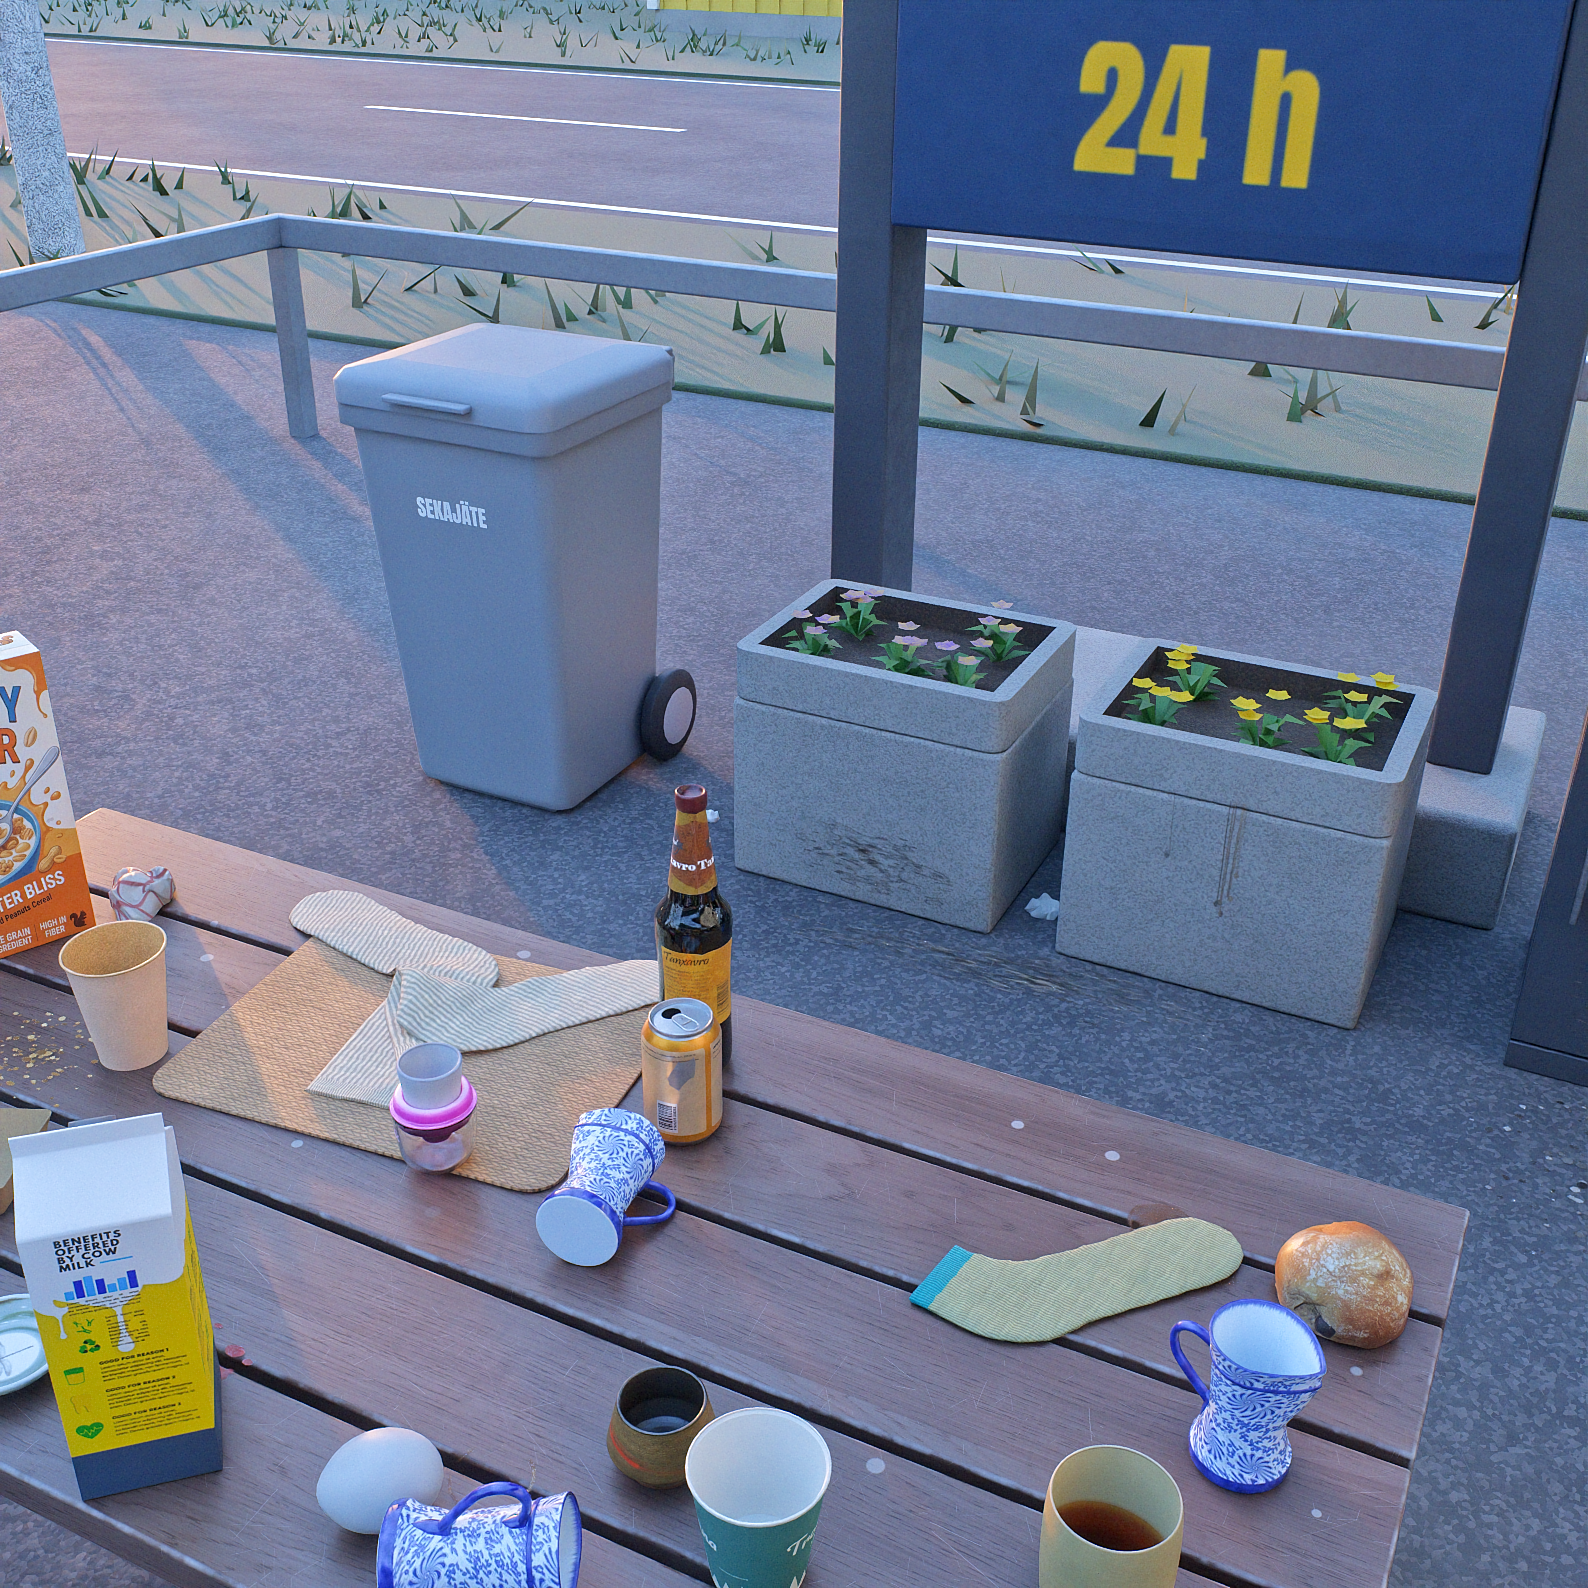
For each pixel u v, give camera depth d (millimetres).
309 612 4438
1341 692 2907
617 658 3482
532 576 3198
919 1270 1336
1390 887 2893
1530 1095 2713
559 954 1724
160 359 6745
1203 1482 1161
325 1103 1503
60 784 1678
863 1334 1276
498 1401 1216
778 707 3107
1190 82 2928
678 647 4264
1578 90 2701
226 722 3854
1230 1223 1387
